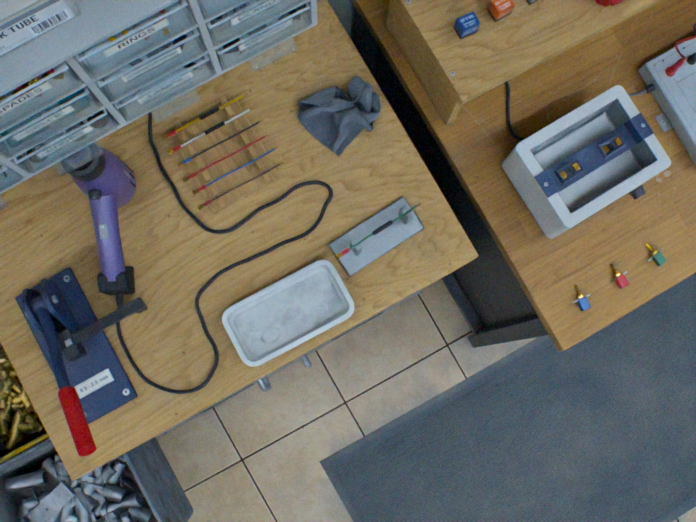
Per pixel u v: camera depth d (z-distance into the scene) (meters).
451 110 1.352
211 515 2.178
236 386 1.332
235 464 2.197
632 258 1.415
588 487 2.209
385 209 1.364
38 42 0.812
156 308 1.343
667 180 1.433
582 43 1.458
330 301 1.348
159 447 2.162
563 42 1.289
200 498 2.183
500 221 1.416
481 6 1.293
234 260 1.356
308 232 1.359
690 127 1.404
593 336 2.259
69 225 1.355
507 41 1.287
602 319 1.401
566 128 1.313
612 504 2.205
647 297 1.407
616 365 2.250
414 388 2.233
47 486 1.890
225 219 1.363
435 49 1.282
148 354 1.334
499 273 1.703
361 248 1.296
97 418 1.311
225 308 1.346
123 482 1.891
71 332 1.297
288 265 1.357
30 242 1.350
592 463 2.217
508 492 2.202
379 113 1.358
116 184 1.256
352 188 1.375
